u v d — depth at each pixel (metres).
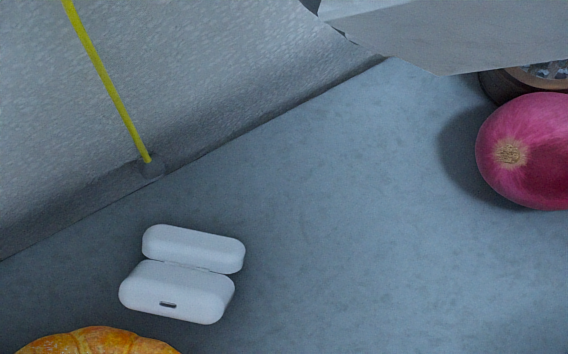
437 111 0.649
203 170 0.641
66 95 0.531
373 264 0.622
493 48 0.222
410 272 0.620
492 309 0.612
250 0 0.542
